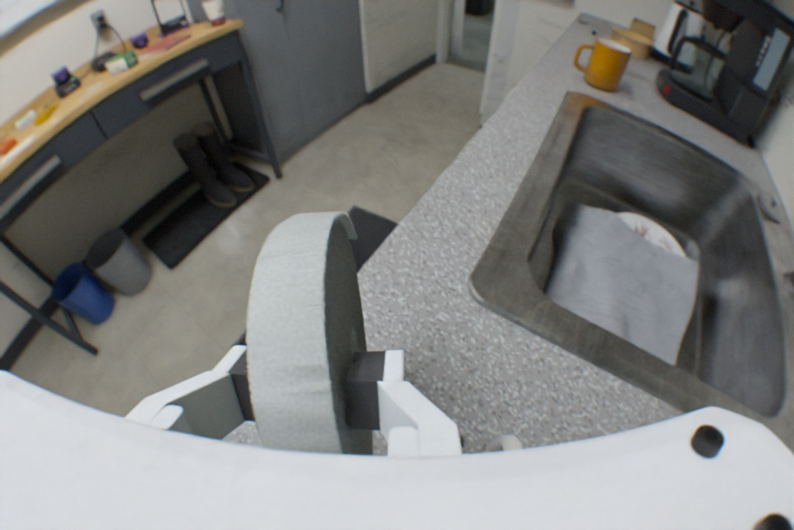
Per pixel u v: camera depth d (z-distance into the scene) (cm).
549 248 51.3
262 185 175.1
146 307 131.0
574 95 51.2
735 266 35.7
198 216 164.9
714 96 51.9
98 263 124.3
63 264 127.7
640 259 48.0
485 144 41.4
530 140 42.0
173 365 114.2
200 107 165.0
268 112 159.9
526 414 21.3
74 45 89.3
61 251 124.6
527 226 32.0
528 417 21.2
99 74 95.3
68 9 77.3
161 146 155.3
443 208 34.2
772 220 31.5
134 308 130.7
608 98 52.0
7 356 104.1
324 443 6.9
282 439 6.8
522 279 28.2
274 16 130.8
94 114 80.5
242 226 158.8
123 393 105.7
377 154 189.4
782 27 23.1
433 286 28.5
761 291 27.5
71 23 82.3
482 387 22.9
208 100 163.4
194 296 134.2
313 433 6.8
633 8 93.9
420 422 6.1
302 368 7.0
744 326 28.9
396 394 7.1
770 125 40.7
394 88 245.4
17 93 76.0
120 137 132.0
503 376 23.3
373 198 166.2
